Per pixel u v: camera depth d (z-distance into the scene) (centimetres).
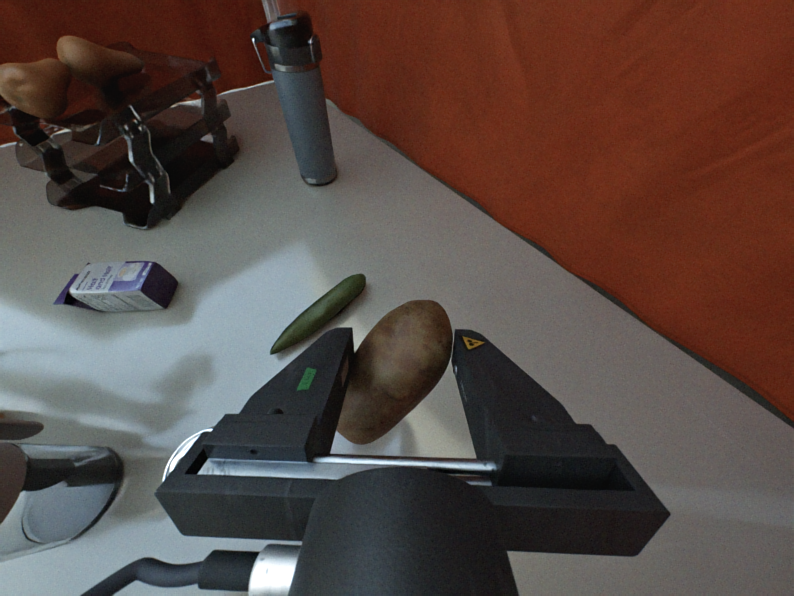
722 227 30.6
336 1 56.9
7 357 35.3
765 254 28.7
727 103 25.4
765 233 28.1
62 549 25.7
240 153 62.9
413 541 5.4
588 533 7.8
